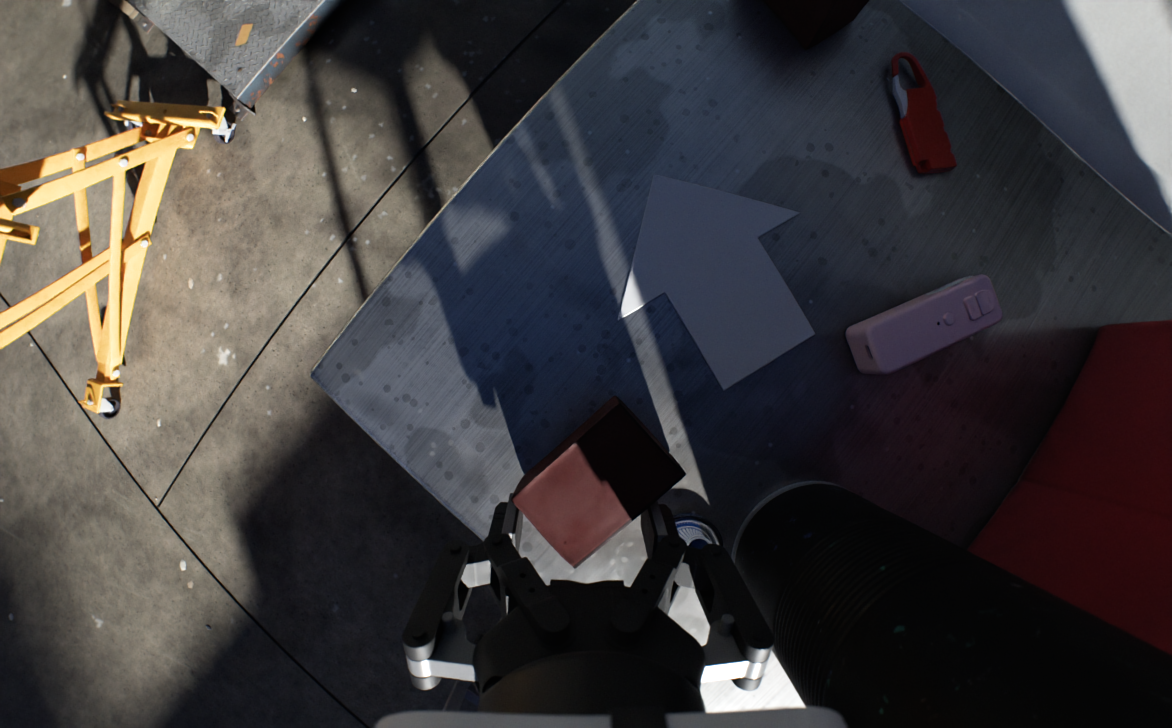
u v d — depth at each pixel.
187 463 1.202
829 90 0.273
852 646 0.137
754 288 0.271
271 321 1.198
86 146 1.022
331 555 1.160
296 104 1.223
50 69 1.314
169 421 1.212
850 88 0.272
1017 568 0.210
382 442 0.283
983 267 0.262
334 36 1.225
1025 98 0.293
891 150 0.269
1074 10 0.296
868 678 0.123
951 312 0.236
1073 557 0.188
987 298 0.234
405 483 1.154
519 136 0.286
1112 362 0.229
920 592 0.132
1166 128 0.287
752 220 0.272
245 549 1.179
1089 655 0.086
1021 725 0.080
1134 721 0.073
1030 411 0.256
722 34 0.280
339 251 1.192
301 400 1.183
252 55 1.152
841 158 0.271
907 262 0.266
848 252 0.269
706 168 0.277
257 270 1.208
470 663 0.148
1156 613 0.152
